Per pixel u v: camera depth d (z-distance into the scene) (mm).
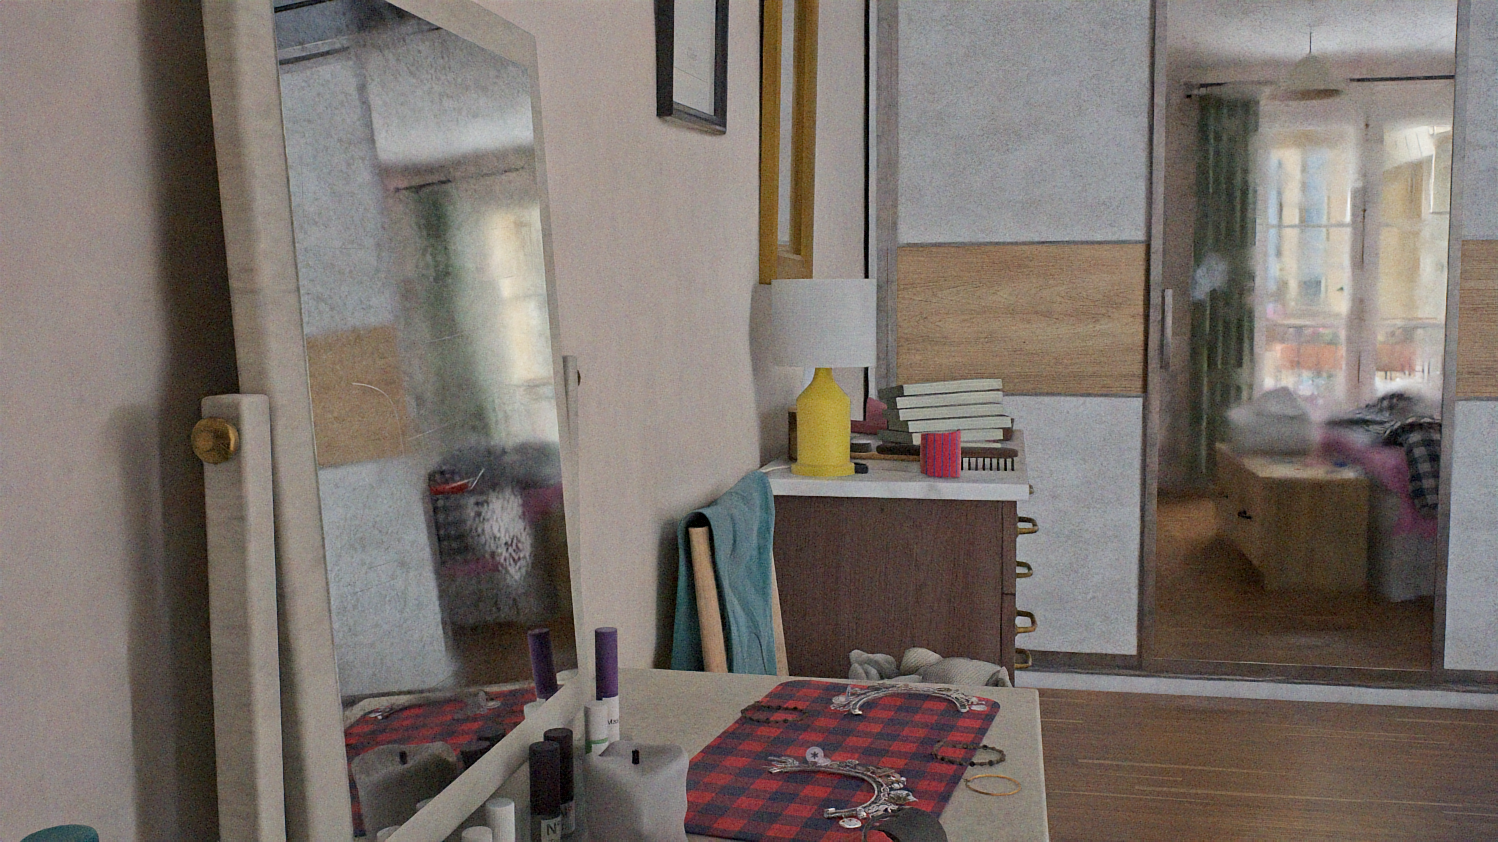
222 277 726
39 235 588
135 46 651
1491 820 2847
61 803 606
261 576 638
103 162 629
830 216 3162
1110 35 3706
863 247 3875
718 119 1887
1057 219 3778
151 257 665
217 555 631
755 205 2235
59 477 602
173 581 686
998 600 2067
